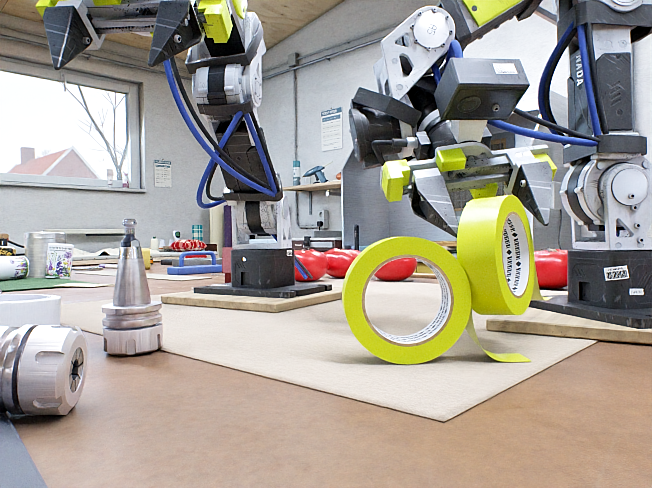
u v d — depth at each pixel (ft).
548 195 1.507
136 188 13.492
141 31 1.583
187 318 2.141
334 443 0.843
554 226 8.193
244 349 1.536
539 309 1.960
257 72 2.297
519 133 1.667
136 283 1.511
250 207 2.582
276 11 12.505
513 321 1.720
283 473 0.739
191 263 5.532
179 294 2.658
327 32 12.832
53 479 0.731
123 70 13.081
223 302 2.405
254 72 2.227
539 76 9.319
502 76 1.486
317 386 1.149
